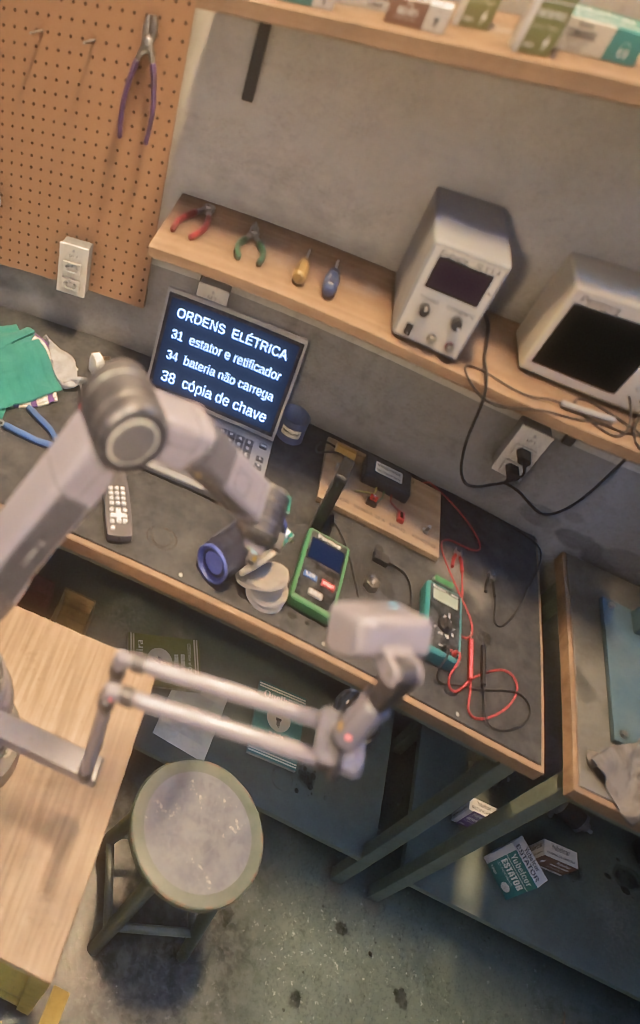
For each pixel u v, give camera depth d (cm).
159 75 102.0
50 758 96.5
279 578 114.7
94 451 62.9
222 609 119.4
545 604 133.1
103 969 173.1
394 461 139.0
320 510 122.8
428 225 90.3
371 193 101.3
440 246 83.7
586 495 114.4
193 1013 167.4
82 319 154.3
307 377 136.0
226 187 113.6
